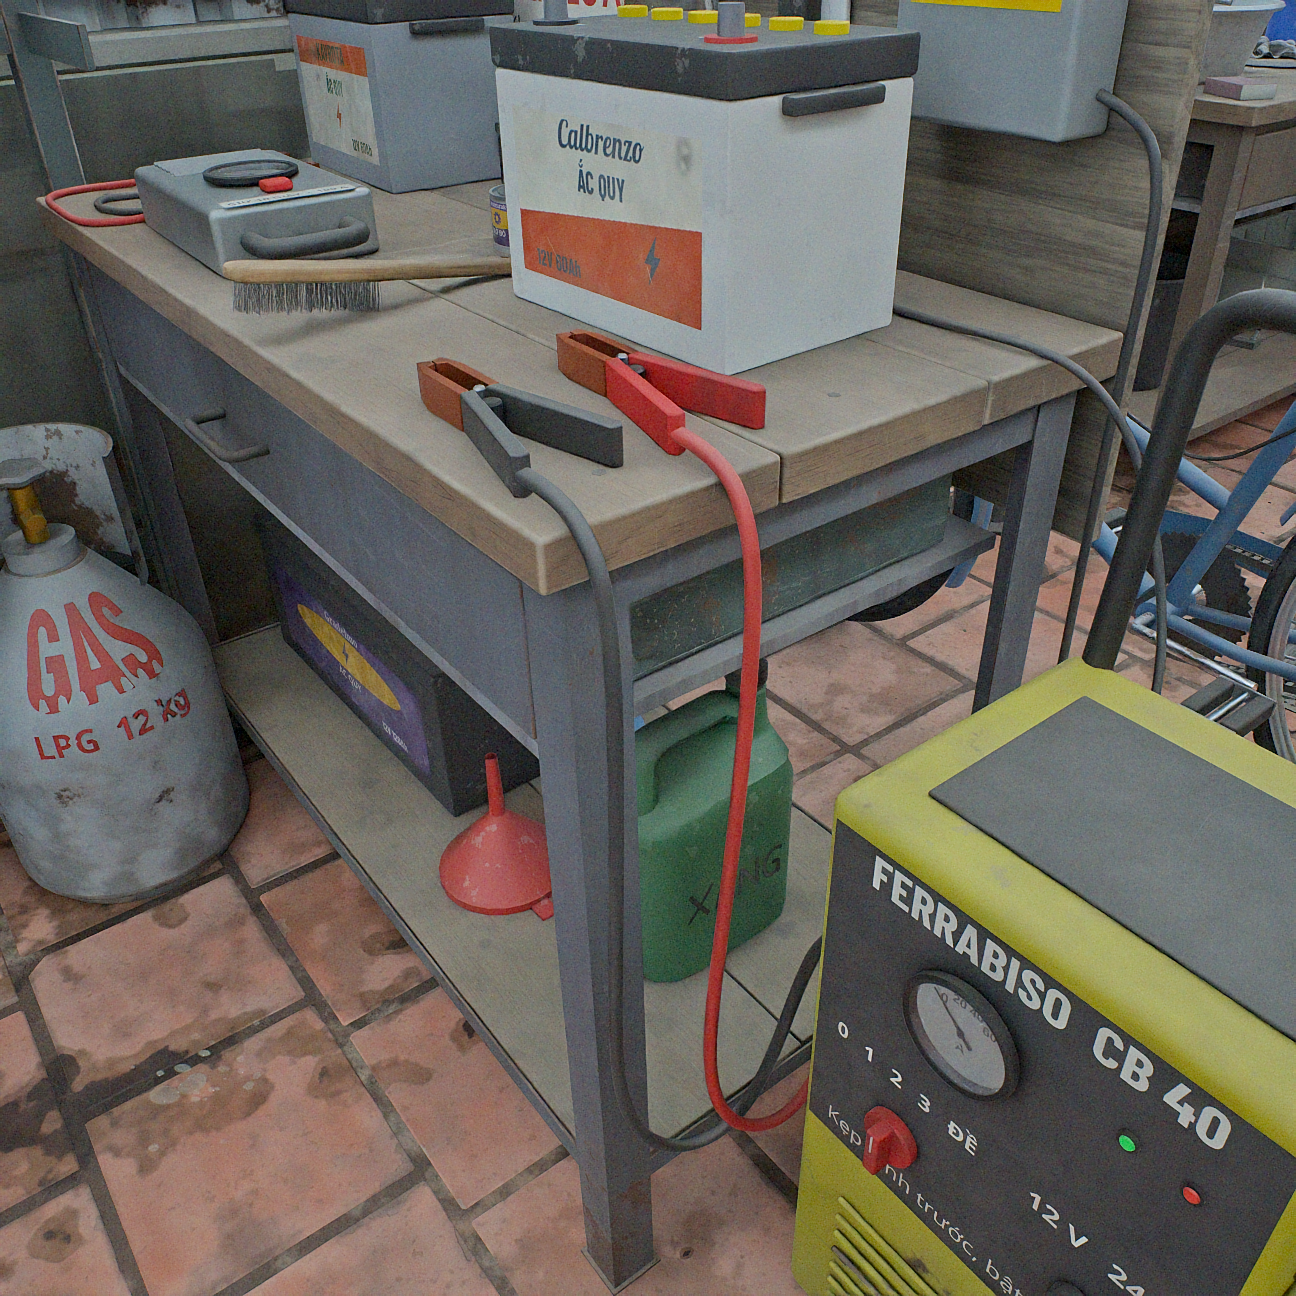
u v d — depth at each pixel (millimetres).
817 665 1888
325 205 1006
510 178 873
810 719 1769
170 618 1396
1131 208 804
